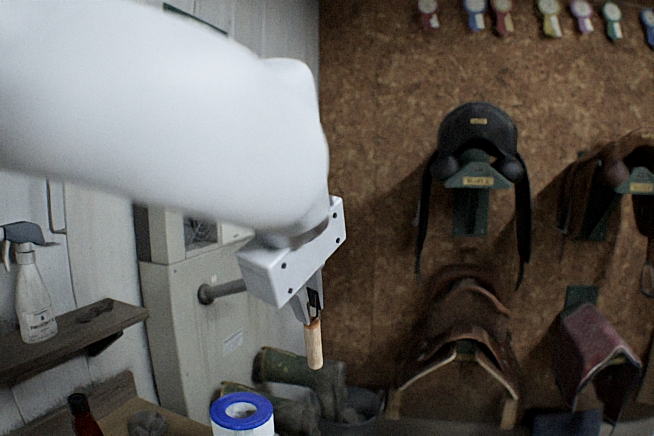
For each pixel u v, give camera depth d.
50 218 0.545
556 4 1.368
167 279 0.783
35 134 0.105
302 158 0.185
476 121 1.133
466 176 1.178
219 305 0.958
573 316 1.396
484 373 1.711
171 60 0.121
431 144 1.717
